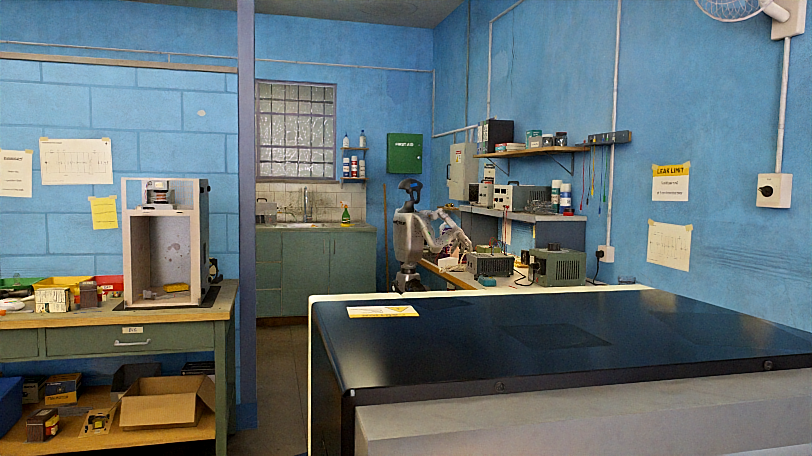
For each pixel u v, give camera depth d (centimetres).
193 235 215.4
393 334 54.1
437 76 542.6
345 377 42.1
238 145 273.6
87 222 258.7
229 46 509.6
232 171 272.8
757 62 187.7
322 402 53.9
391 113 552.6
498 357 47.6
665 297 74.3
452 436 36.4
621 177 260.3
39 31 470.9
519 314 63.2
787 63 175.4
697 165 214.1
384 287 566.2
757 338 55.0
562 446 38.6
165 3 490.0
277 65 521.6
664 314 64.5
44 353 198.6
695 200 215.2
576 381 44.6
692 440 41.4
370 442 35.0
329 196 543.6
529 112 351.7
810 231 169.6
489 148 368.9
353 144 545.8
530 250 270.6
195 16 500.3
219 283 264.0
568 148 281.6
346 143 532.2
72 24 476.6
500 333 55.1
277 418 300.0
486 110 421.0
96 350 202.8
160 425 219.1
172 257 246.6
